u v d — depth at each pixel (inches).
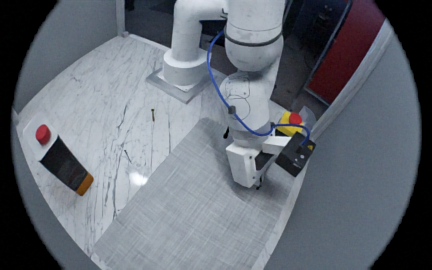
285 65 97.50
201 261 12.83
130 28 94.99
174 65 20.14
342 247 6.61
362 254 4.78
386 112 8.51
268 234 15.08
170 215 14.71
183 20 16.01
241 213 15.94
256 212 16.20
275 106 24.95
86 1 17.40
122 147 17.36
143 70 24.18
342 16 43.67
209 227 14.74
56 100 18.50
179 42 18.31
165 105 21.34
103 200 13.97
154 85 22.60
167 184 16.25
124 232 12.84
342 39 50.25
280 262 11.50
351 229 6.93
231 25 8.89
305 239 10.87
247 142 13.04
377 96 10.46
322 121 20.20
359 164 9.81
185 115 21.05
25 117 15.57
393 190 5.22
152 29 96.38
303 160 10.87
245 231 15.00
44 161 7.89
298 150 10.96
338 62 57.52
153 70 24.48
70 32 18.73
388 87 8.90
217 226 14.91
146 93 21.87
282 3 7.66
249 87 10.91
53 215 10.86
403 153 5.48
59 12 14.11
